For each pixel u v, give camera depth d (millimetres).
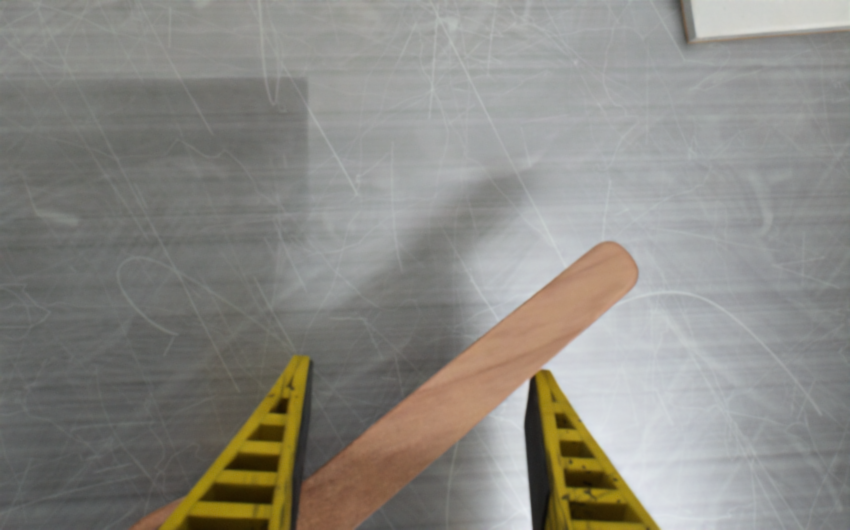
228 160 359
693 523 353
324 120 366
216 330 347
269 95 365
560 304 300
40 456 332
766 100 389
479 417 292
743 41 393
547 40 383
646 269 369
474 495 346
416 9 379
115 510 331
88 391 338
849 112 392
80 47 361
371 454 289
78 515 329
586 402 357
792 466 361
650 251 371
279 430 275
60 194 349
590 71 382
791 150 386
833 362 371
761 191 381
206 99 362
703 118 384
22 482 329
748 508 356
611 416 357
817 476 362
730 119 385
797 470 361
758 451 361
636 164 377
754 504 357
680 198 377
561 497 260
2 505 327
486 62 378
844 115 392
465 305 359
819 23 388
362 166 364
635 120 381
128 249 348
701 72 388
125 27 364
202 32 367
